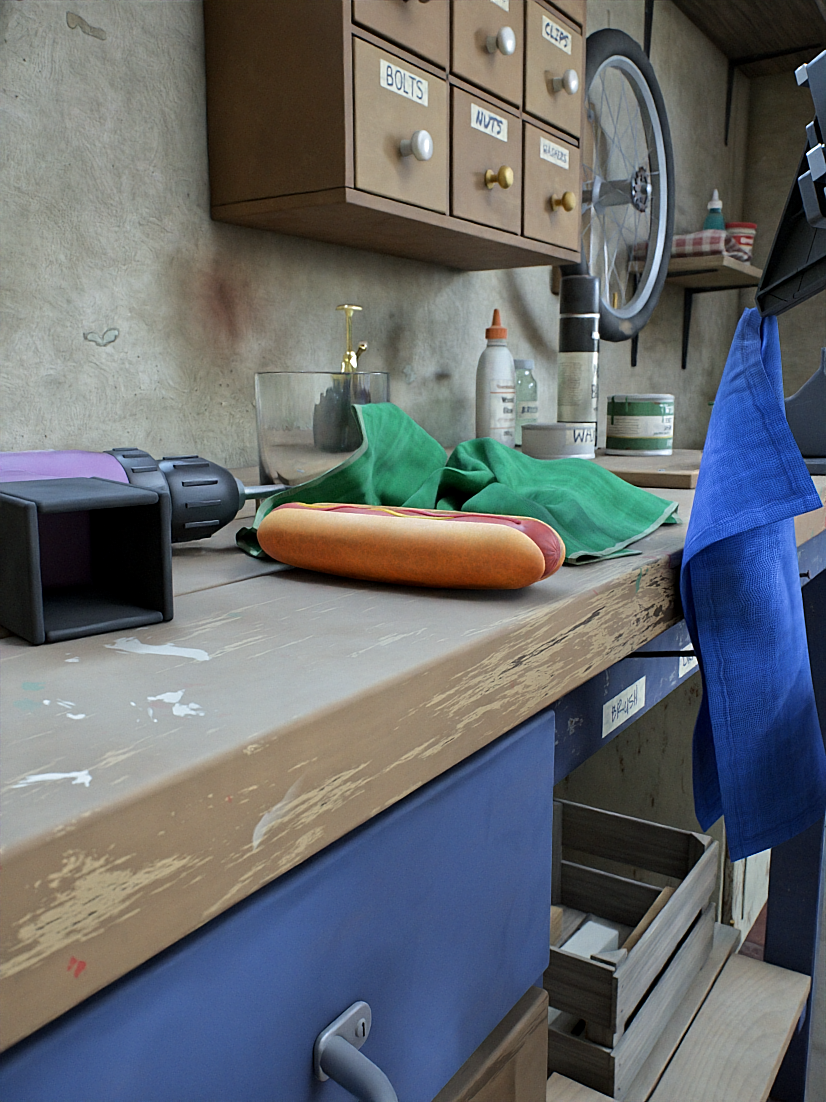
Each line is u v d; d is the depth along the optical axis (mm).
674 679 669
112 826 202
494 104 1126
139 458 470
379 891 326
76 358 884
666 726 1492
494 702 345
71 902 195
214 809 228
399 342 1316
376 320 1267
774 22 2163
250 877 241
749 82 2582
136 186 923
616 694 575
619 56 1583
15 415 837
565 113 1274
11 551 326
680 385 2331
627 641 455
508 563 381
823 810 548
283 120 934
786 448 482
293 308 1128
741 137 2566
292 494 515
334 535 419
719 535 480
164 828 215
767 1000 1212
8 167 810
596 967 1000
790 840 1254
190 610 375
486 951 400
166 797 215
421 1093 364
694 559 509
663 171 1807
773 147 2579
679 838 1301
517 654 357
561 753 513
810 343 2600
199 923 228
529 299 1627
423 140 955
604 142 1826
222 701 266
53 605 359
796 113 2536
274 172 949
